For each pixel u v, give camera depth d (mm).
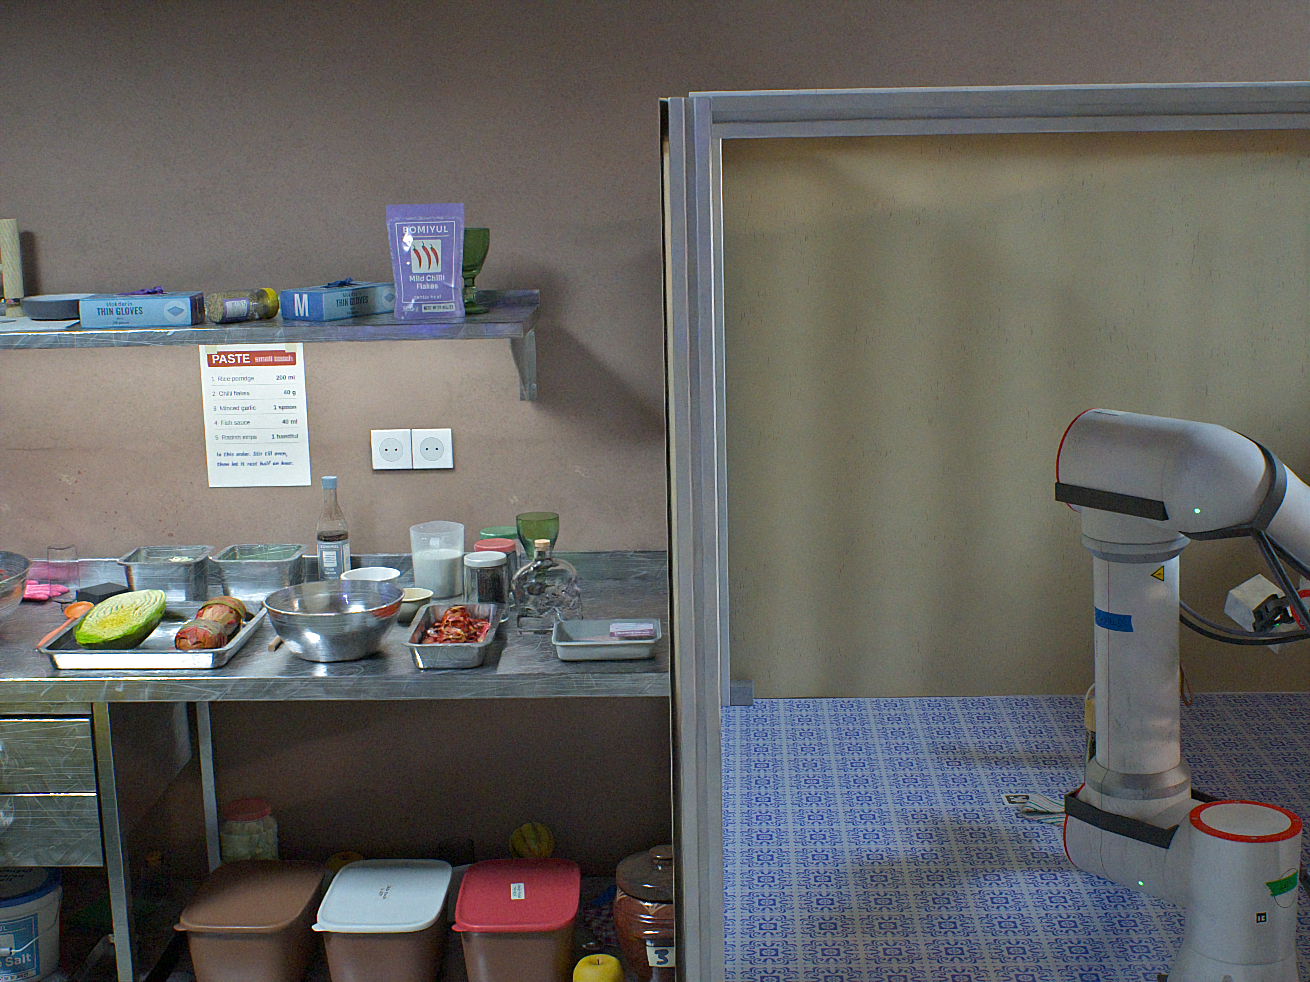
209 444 3950
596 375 3900
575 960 3674
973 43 3745
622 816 4092
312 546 3991
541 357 3896
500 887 3642
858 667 3194
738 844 2567
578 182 3822
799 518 3152
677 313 1819
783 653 3198
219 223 3860
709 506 1856
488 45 3773
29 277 3893
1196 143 2999
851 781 2800
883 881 2430
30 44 3797
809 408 3115
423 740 4070
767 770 2857
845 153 3028
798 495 3144
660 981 3529
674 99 1778
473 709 4053
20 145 3839
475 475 3950
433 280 3613
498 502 3960
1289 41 3725
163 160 3837
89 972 3654
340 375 3916
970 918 2310
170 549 3890
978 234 3042
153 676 3313
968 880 2426
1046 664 3184
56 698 3317
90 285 3893
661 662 3333
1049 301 3061
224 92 3806
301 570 3865
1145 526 1949
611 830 4099
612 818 4094
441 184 3831
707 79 3774
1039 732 3000
